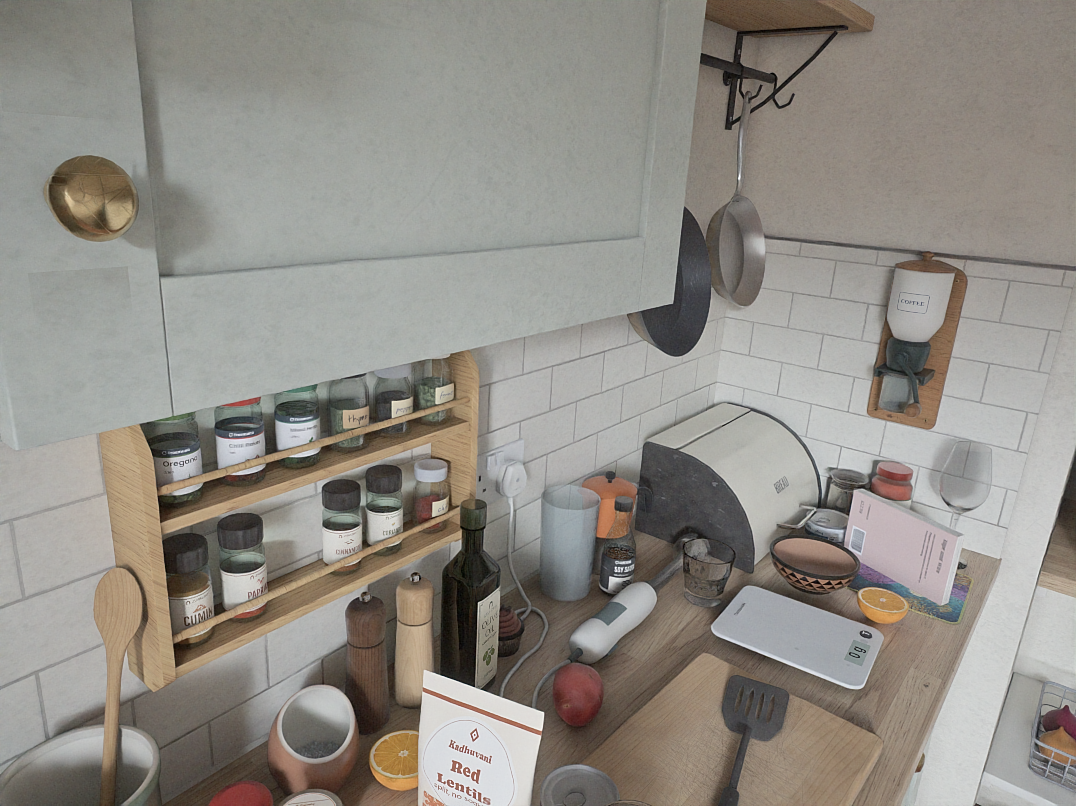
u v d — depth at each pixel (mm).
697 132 1412
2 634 652
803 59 1481
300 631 916
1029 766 1605
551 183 594
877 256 1464
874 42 1400
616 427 1412
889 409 1493
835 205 1500
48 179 318
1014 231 1326
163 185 364
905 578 1320
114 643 682
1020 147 1297
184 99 362
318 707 883
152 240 358
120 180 312
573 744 925
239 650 852
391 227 479
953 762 1585
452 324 531
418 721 949
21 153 310
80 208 302
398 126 465
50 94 313
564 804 704
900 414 1483
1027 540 1414
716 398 1738
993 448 1409
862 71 1422
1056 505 1373
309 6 402
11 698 671
